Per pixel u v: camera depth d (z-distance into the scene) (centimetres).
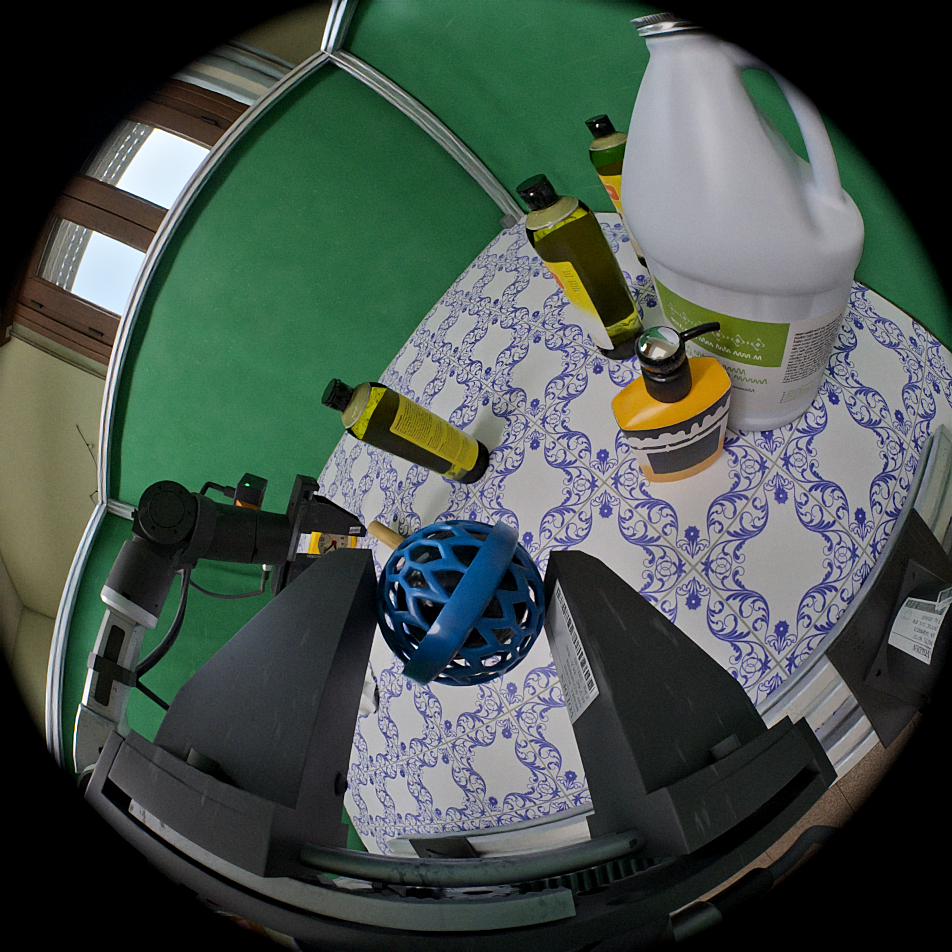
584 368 33.2
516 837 15.7
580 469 30.2
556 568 8.4
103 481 36.8
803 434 16.0
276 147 24.7
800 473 15.8
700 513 21.3
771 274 6.7
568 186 37.1
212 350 44.5
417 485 46.8
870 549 9.5
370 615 8.1
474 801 23.4
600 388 31.2
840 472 12.9
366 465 60.2
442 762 28.2
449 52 13.2
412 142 35.6
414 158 38.7
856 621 7.4
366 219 44.5
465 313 54.2
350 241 46.3
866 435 11.1
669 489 23.7
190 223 25.5
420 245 53.5
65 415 41.2
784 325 8.7
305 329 53.7
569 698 6.3
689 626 19.1
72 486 53.2
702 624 18.4
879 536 9.0
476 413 43.0
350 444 69.1
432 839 19.6
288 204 34.7
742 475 19.5
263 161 25.5
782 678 12.0
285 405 61.4
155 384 39.4
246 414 57.0
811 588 12.9
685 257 9.6
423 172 41.8
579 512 28.9
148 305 29.5
